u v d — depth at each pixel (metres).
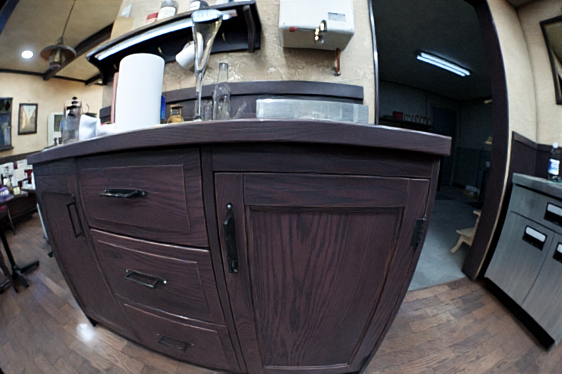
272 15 0.603
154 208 0.325
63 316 0.439
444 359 0.464
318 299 0.381
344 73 0.664
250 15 0.494
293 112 0.673
